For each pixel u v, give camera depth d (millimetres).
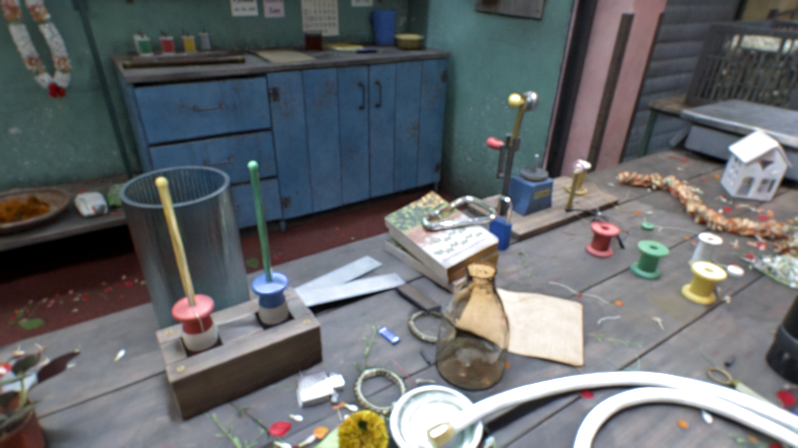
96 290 1851
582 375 564
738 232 915
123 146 2004
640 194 1081
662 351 627
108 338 616
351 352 608
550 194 937
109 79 2021
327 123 2170
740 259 841
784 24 1863
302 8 2339
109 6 1913
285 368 560
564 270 793
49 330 1649
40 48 1850
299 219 2370
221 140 1932
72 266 1995
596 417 511
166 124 1790
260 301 548
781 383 584
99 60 1828
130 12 1960
